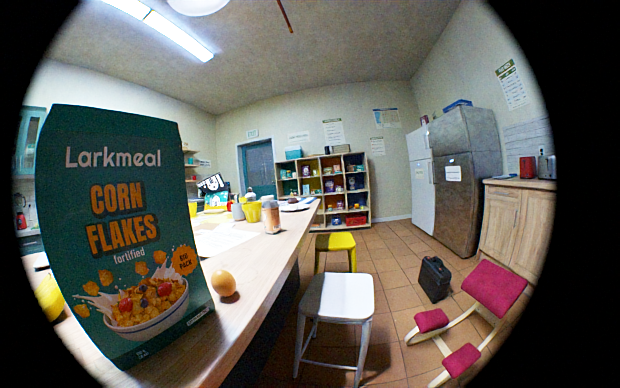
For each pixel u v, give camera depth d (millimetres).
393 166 2838
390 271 1310
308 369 489
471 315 306
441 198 1439
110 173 96
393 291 1004
